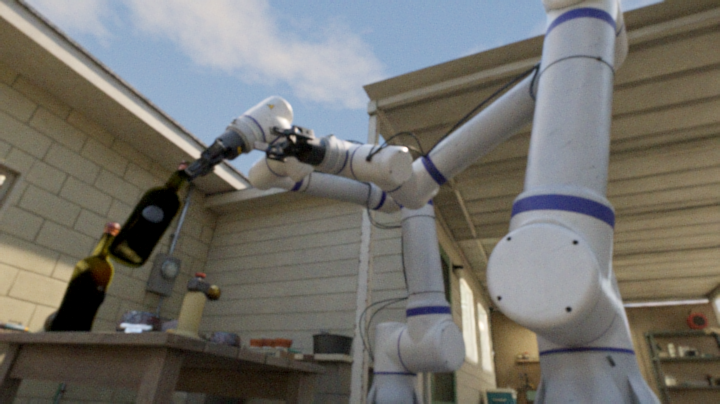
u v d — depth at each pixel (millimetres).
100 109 2992
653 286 5605
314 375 2904
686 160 2855
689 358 5282
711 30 1903
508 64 2137
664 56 2051
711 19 1746
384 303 2939
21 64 2596
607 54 659
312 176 1267
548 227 540
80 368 692
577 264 494
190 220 3930
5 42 2427
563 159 594
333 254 3368
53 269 2698
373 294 3020
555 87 659
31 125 2700
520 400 6243
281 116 1073
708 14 1755
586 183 572
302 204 3824
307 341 3067
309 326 3123
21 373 765
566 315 478
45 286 2633
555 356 630
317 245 3490
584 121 607
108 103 2923
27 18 2365
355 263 3228
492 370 6279
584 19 682
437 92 2292
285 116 1086
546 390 636
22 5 2345
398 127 2769
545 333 529
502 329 6884
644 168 2989
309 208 3763
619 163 2811
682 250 4315
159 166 3677
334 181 1329
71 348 732
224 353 684
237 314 3505
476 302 5705
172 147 3413
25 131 2659
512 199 3583
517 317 516
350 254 3290
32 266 2579
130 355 652
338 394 2257
